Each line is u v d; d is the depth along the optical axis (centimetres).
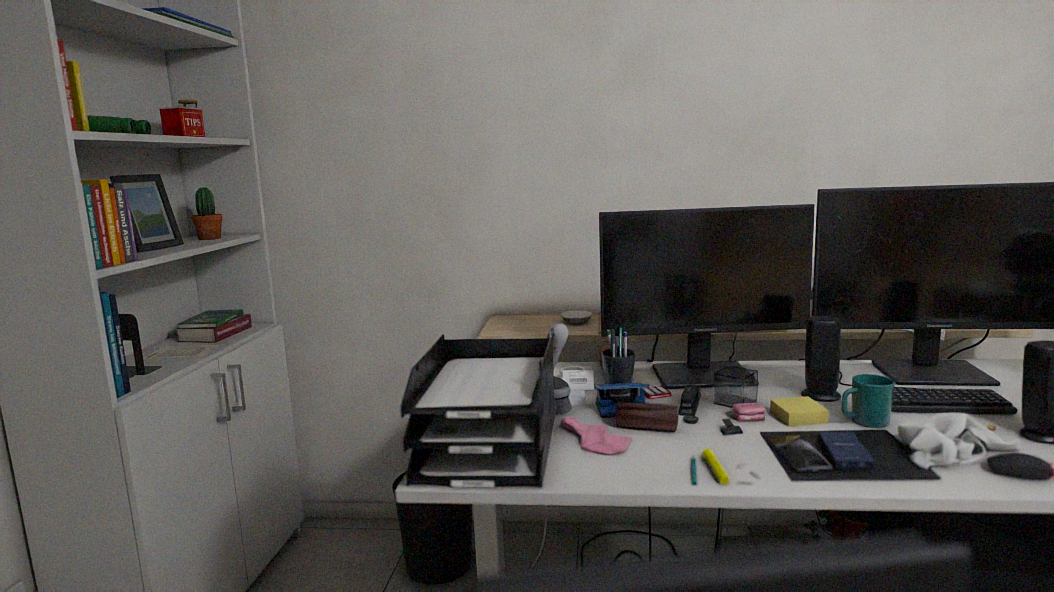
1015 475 120.0
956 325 171.6
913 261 170.1
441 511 208.0
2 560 158.2
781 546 59.4
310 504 257.8
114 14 164.9
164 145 195.2
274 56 226.8
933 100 208.7
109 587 163.7
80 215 145.4
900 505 115.6
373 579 218.3
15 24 138.4
